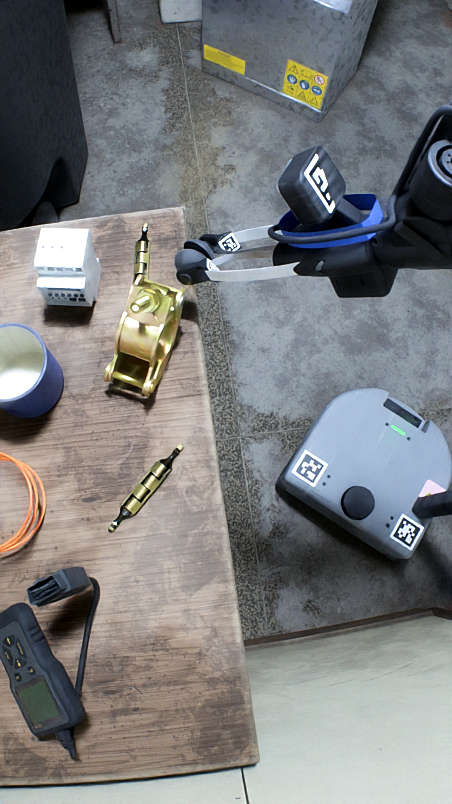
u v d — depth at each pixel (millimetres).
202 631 525
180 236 645
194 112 1627
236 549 1275
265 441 1348
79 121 1381
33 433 574
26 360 593
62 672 464
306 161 393
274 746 567
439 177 320
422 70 1730
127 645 519
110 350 602
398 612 1229
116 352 547
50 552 541
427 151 327
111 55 1695
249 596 1245
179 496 562
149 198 1530
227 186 1550
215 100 1644
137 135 1595
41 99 1034
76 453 570
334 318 1444
